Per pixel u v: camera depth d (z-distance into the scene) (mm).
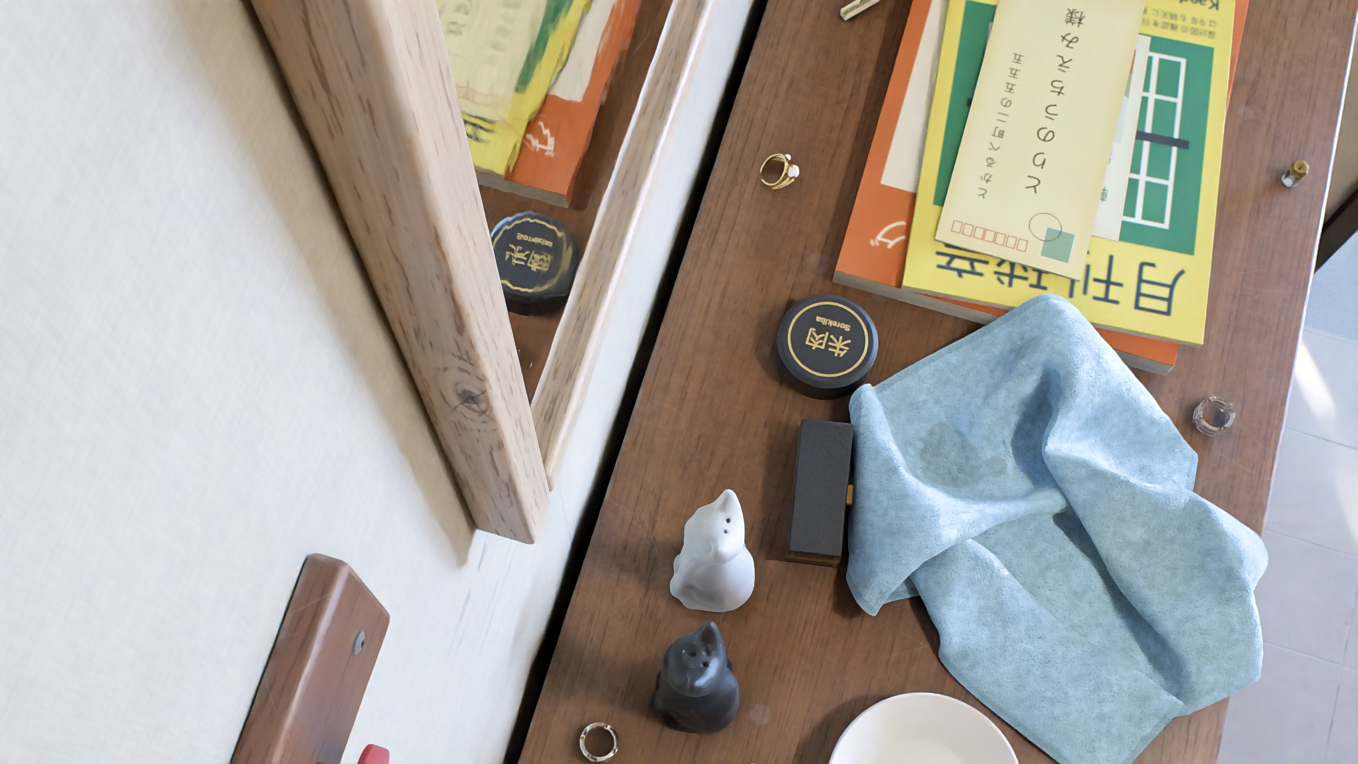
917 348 846
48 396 209
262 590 328
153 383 242
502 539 607
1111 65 864
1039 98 858
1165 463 824
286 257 284
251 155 253
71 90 191
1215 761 786
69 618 237
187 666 296
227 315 264
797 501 798
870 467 803
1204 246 836
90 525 235
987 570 790
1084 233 836
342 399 345
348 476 368
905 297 847
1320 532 1793
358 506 384
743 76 894
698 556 720
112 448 235
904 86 871
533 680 834
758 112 886
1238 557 765
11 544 211
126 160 211
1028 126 854
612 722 795
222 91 235
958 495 813
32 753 238
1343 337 1858
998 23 871
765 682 799
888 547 784
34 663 229
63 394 214
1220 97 860
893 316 852
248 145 251
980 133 853
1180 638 771
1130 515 789
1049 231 837
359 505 385
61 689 242
